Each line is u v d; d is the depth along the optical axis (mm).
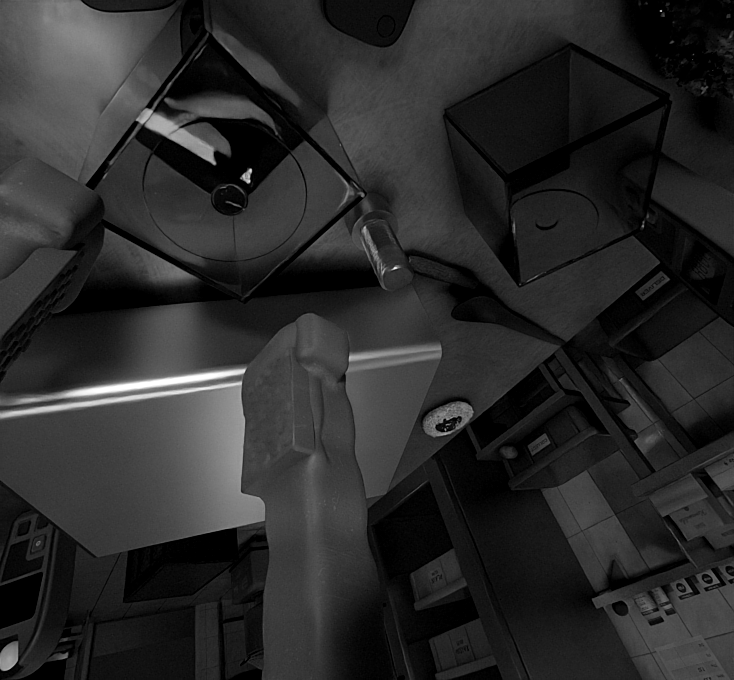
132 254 250
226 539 2310
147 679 3853
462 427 561
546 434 1812
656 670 1767
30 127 191
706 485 1314
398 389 292
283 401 97
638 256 382
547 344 457
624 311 1596
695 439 1791
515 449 1880
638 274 404
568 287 390
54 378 223
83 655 3392
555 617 1749
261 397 107
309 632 67
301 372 102
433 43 208
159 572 2100
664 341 1780
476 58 218
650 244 302
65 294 89
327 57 201
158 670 3931
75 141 199
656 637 1786
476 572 1717
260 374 112
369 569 79
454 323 385
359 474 95
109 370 230
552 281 376
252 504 374
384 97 221
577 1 211
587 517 2101
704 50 205
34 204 73
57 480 267
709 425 1760
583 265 371
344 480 90
